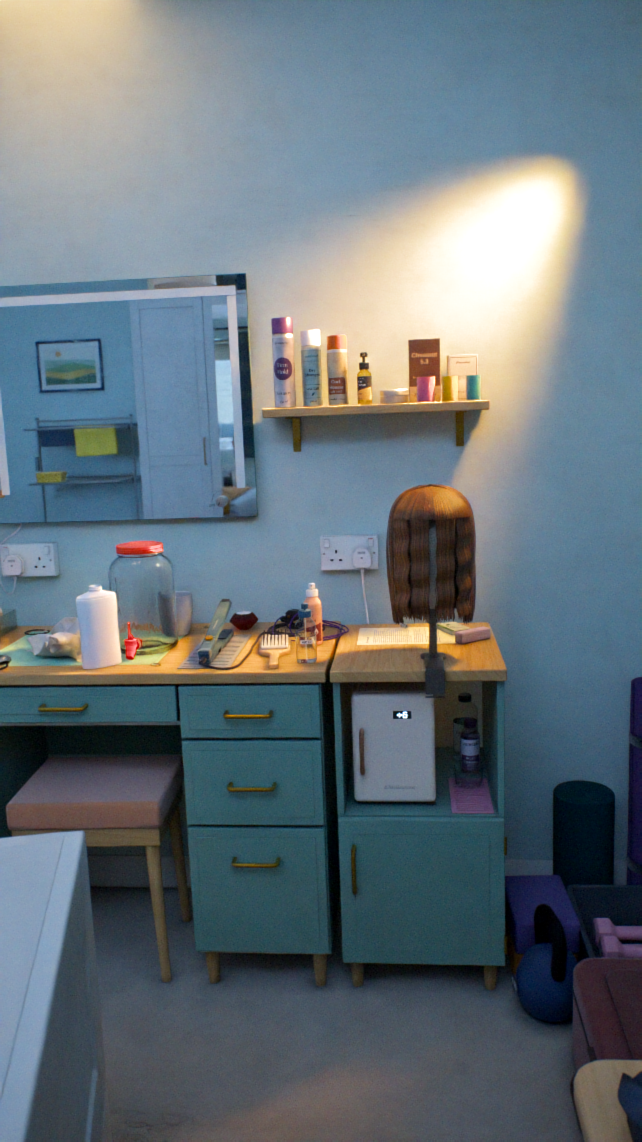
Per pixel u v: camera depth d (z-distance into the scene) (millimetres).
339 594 2404
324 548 2353
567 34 2132
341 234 2254
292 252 2272
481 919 1999
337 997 2068
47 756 2538
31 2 2231
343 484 2356
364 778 2026
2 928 986
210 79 2222
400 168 2216
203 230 2283
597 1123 1085
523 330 2252
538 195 2197
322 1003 2049
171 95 2237
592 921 2237
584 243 2205
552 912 1960
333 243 2259
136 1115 1736
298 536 2389
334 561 2356
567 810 2277
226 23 2198
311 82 2202
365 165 2222
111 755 2540
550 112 2164
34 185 2303
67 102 2262
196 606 2446
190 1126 1704
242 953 2252
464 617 1936
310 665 1985
